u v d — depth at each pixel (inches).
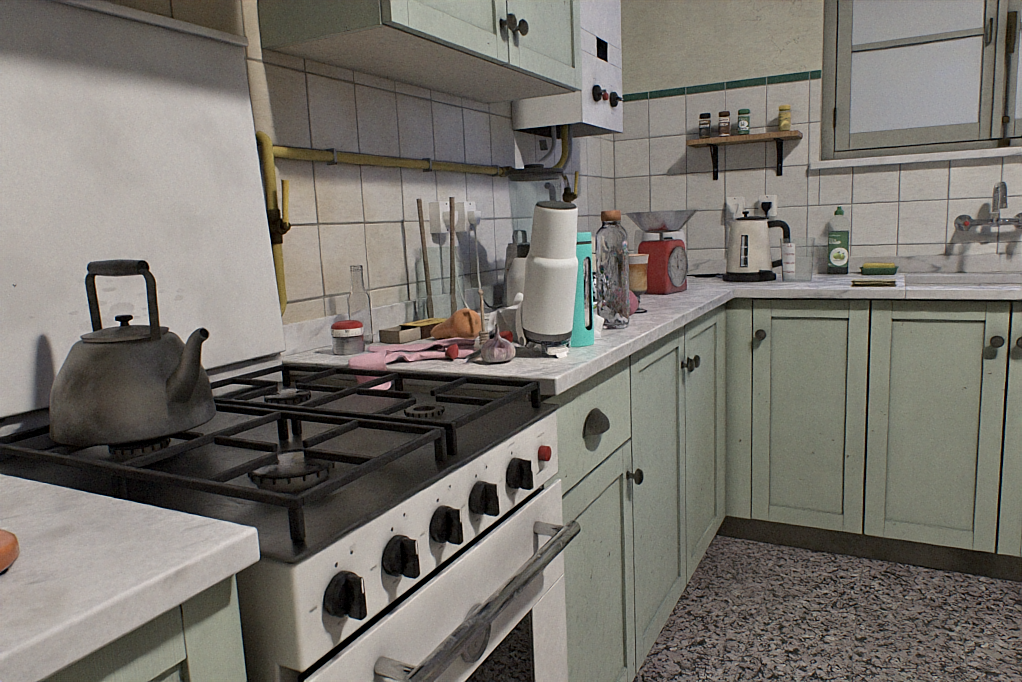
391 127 68.24
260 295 51.01
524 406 43.33
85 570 21.15
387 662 28.42
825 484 92.16
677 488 76.32
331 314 61.82
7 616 18.72
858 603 82.78
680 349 74.48
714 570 91.80
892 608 81.33
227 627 24.26
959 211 100.11
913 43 100.93
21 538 23.66
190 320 45.93
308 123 58.71
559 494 43.98
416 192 72.09
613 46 92.86
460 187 79.29
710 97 112.76
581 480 52.20
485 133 83.64
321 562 25.88
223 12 51.03
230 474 28.91
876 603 82.50
